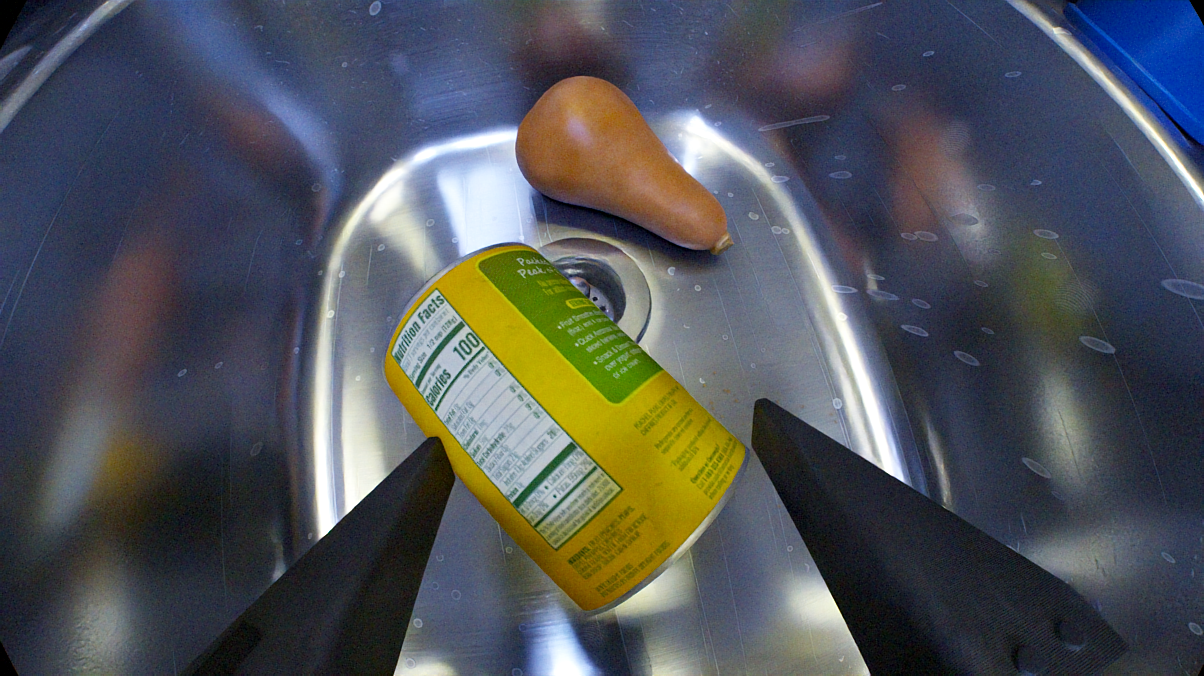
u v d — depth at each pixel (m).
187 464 0.095
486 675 0.130
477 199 0.214
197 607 0.081
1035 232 0.094
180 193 0.103
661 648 0.138
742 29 0.176
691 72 0.209
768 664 0.134
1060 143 0.078
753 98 0.210
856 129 0.168
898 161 0.149
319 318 0.179
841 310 0.193
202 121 0.108
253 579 0.108
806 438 0.087
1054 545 0.089
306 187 0.176
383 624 0.060
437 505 0.097
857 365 0.183
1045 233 0.091
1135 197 0.060
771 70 0.189
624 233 0.209
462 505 0.157
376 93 0.176
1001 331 0.114
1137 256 0.063
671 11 0.173
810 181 0.209
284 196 0.164
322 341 0.176
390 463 0.161
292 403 0.155
